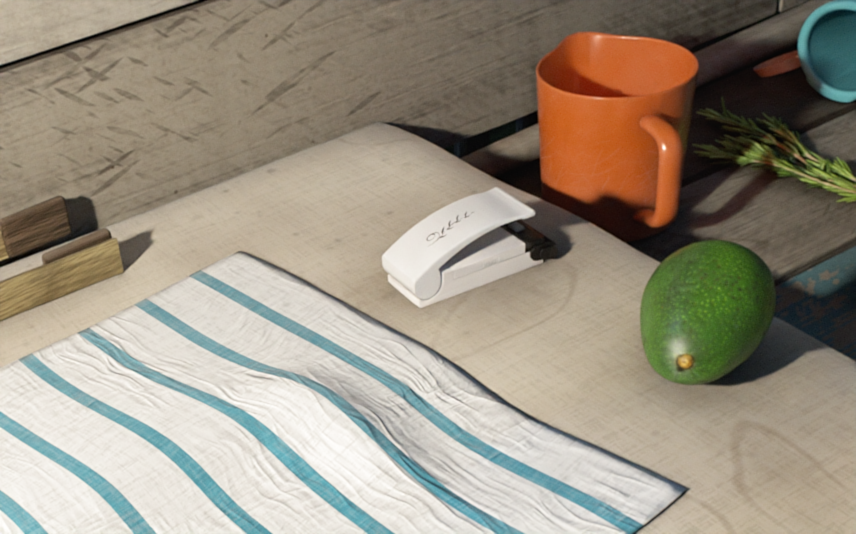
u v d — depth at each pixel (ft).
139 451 2.405
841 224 3.208
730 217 3.308
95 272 2.922
